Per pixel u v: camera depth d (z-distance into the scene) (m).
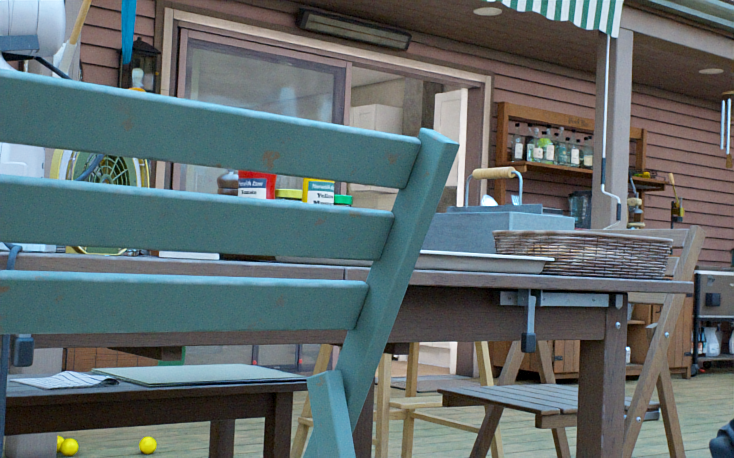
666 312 2.171
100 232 0.714
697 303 7.578
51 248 1.275
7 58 1.307
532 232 1.658
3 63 1.218
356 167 0.836
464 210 2.053
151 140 0.707
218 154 0.747
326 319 0.893
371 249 0.890
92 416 2.116
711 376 7.706
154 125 0.704
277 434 2.391
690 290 1.766
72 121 0.665
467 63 6.823
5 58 1.306
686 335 7.357
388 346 1.495
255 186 1.686
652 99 8.096
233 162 0.758
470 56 6.851
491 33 6.482
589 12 5.022
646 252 1.715
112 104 0.677
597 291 1.732
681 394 6.403
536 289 1.584
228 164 0.756
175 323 0.791
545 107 7.305
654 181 7.566
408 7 5.926
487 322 1.567
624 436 2.095
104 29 5.230
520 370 7.138
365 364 0.913
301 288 0.858
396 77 8.871
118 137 0.691
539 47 6.823
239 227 0.789
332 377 0.917
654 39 5.702
